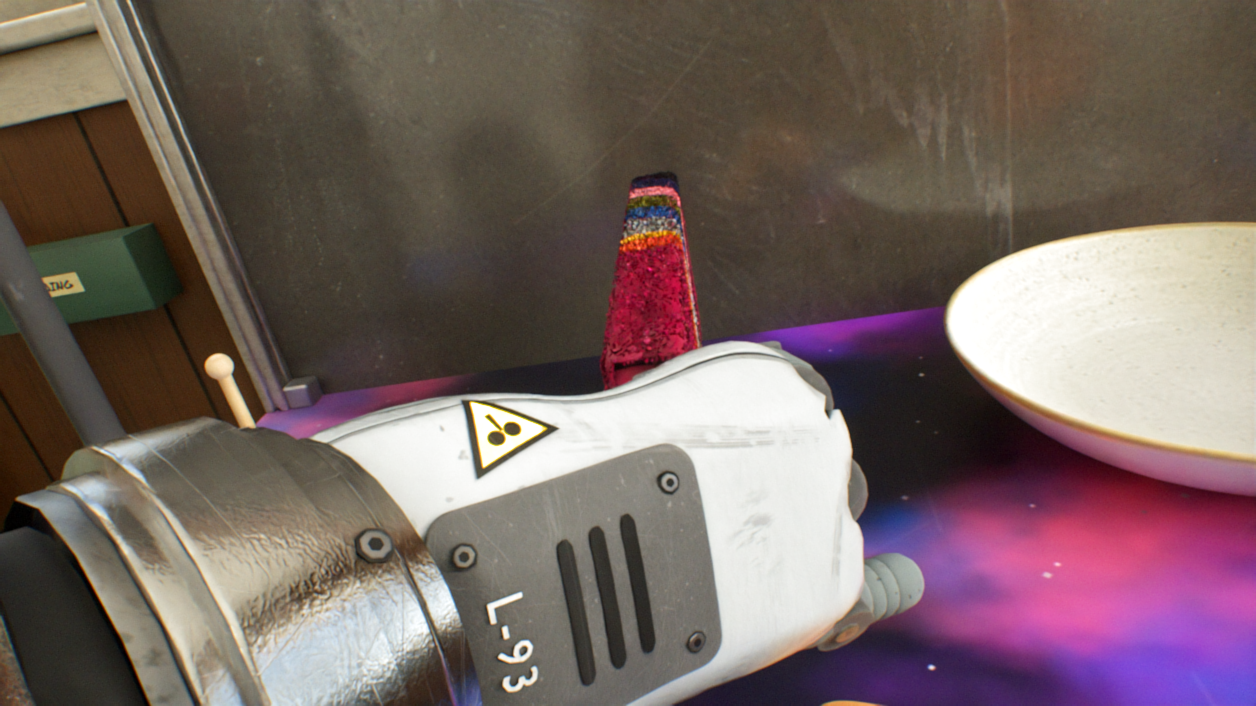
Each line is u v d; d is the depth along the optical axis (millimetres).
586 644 101
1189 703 239
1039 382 401
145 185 753
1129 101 463
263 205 528
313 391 578
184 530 69
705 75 473
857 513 134
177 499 72
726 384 121
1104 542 306
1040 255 461
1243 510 307
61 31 665
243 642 65
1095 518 319
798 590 123
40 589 67
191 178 504
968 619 285
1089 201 491
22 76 702
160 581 68
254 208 530
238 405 385
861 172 492
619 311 255
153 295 754
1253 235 433
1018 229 502
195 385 853
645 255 303
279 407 584
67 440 899
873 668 274
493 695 95
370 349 573
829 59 464
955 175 489
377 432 101
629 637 105
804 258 520
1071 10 443
